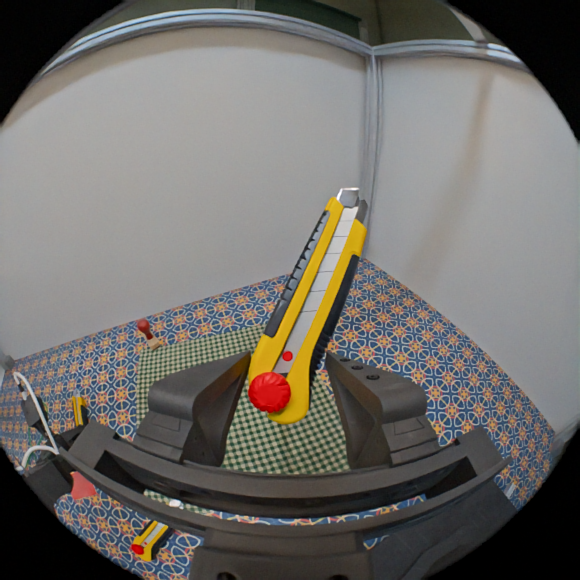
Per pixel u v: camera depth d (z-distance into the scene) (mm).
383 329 512
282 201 566
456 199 405
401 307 575
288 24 233
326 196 620
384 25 688
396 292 631
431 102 329
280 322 131
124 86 217
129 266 452
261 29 248
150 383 379
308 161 531
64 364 360
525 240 255
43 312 340
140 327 421
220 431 86
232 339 494
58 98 123
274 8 512
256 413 350
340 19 649
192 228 491
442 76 248
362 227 145
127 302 493
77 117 193
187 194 441
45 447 84
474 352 414
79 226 331
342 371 104
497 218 314
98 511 104
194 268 549
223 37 236
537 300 244
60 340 405
